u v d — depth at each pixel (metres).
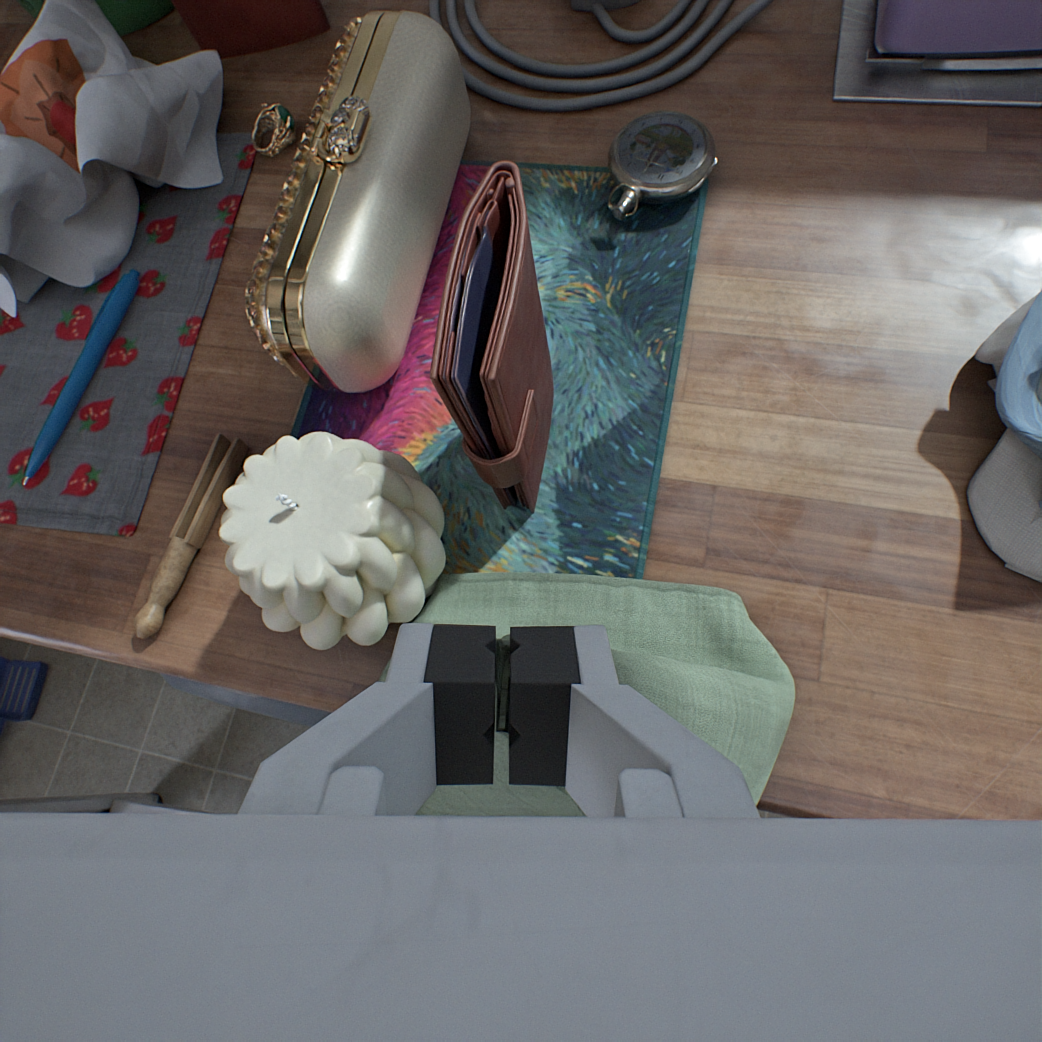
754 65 0.416
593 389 0.362
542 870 0.057
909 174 0.377
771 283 0.369
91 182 0.381
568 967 0.050
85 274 0.425
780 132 0.398
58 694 1.347
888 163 0.381
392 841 0.060
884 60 0.398
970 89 0.385
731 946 0.052
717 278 0.375
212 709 1.293
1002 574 0.307
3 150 0.371
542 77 0.438
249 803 0.073
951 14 0.363
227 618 0.355
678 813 0.073
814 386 0.347
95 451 0.398
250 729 1.270
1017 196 0.364
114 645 0.359
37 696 1.341
